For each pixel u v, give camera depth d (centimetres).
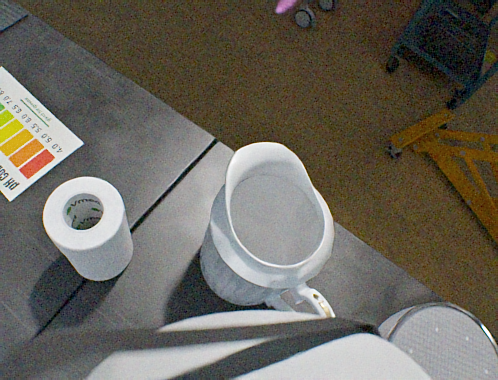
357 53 189.4
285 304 22.8
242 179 19.7
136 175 28.0
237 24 178.3
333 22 199.0
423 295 28.5
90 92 30.8
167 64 154.6
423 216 146.1
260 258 26.5
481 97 201.0
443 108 185.0
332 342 5.2
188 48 162.2
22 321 21.2
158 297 24.1
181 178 28.9
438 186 156.3
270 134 148.2
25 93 29.1
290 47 178.4
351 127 160.7
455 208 152.6
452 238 144.2
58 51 32.3
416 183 153.9
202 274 25.5
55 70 31.2
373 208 142.1
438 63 166.5
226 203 18.0
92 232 17.8
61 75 31.1
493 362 23.3
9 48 31.3
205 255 22.3
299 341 5.1
